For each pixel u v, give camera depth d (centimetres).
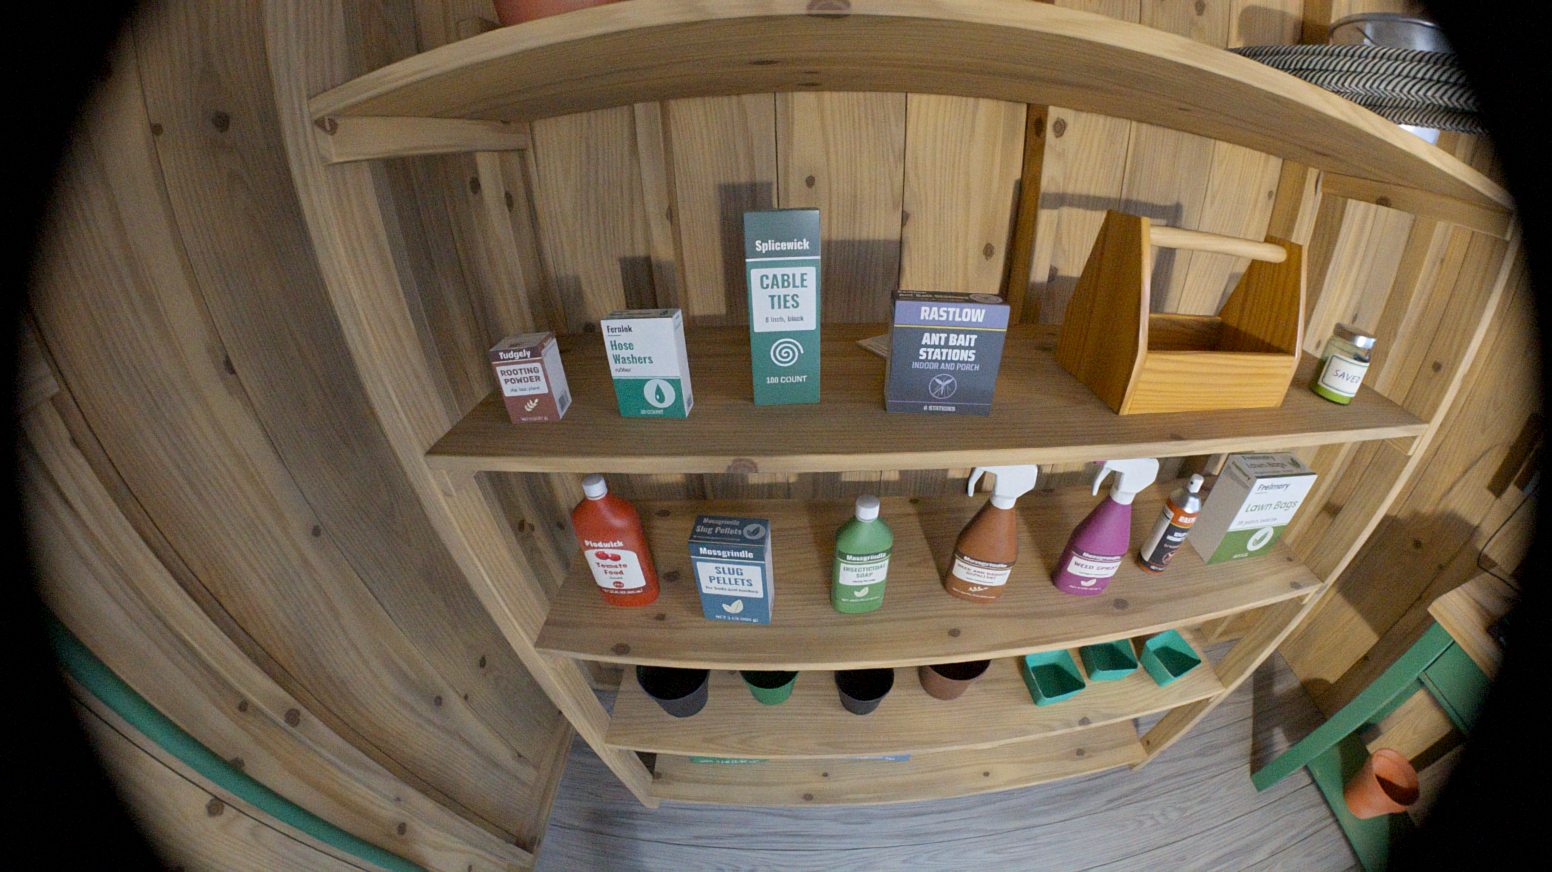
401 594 73.5
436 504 45.7
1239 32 47.8
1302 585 56.3
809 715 85.6
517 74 30.5
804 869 91.4
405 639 72.5
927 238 71.6
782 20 25.3
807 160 66.1
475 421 48.5
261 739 38.6
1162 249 69.3
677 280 70.1
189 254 34.8
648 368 44.9
